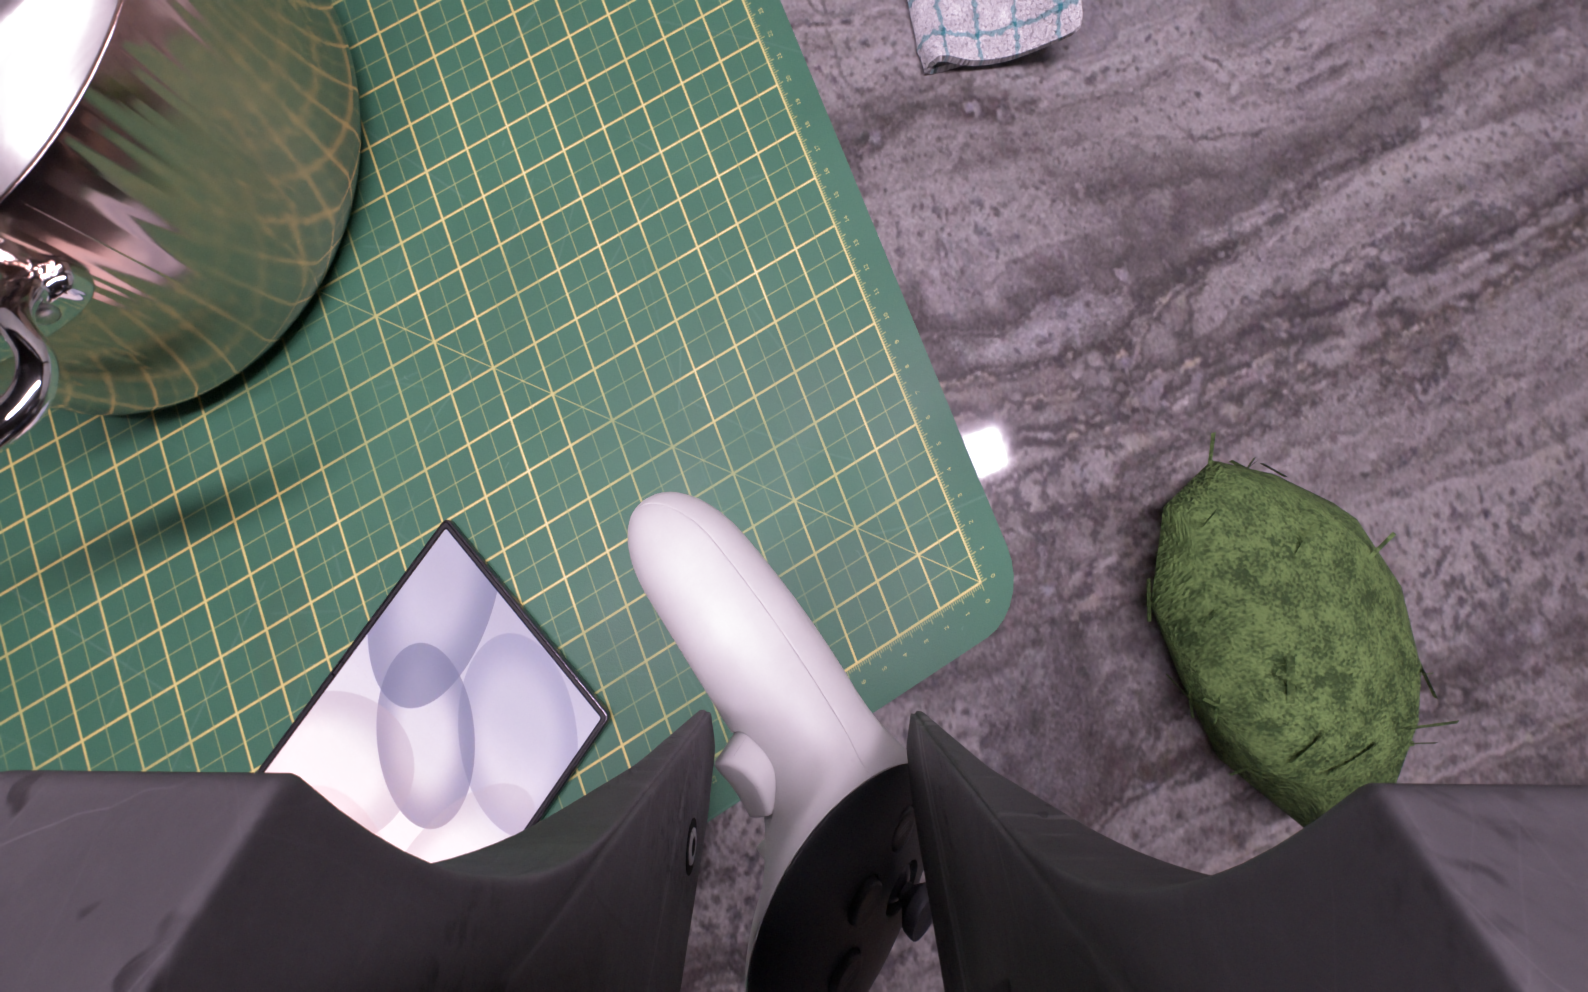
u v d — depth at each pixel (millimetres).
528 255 332
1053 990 63
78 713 305
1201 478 297
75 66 339
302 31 287
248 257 278
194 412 322
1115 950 53
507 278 331
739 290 331
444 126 339
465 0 347
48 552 313
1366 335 334
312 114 290
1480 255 340
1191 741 311
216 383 307
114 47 210
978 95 347
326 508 317
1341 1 355
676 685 309
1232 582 273
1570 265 340
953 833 101
